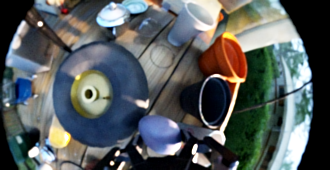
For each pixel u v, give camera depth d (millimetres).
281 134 805
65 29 740
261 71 1553
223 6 462
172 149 128
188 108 248
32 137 432
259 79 1702
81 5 745
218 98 257
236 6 361
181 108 306
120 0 951
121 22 173
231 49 244
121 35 233
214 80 228
